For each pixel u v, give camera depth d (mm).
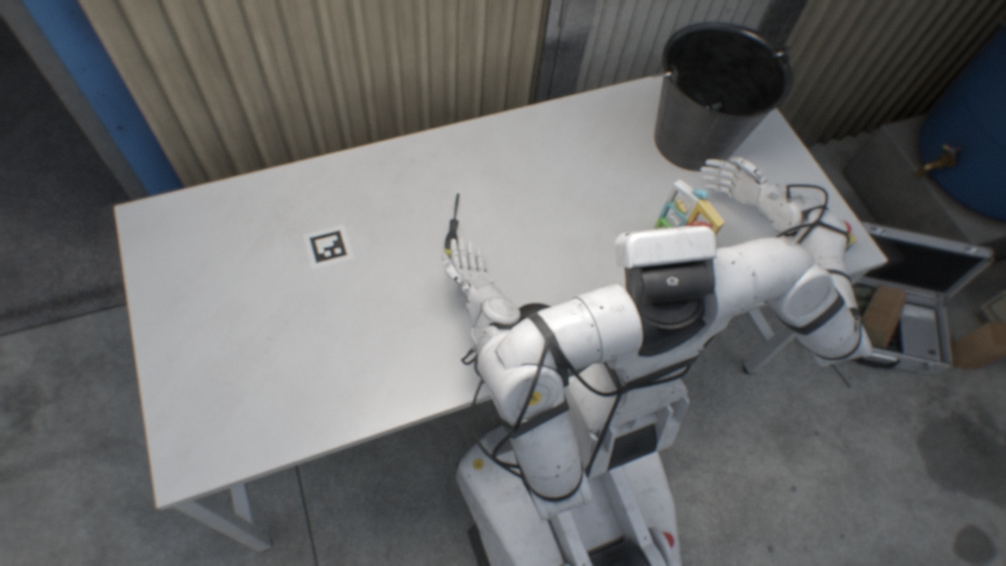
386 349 1487
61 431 2132
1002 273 2645
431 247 1618
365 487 2109
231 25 1493
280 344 1477
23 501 2027
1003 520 2186
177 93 1587
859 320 1180
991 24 2539
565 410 948
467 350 1498
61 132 2682
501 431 1889
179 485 1324
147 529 2012
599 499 1776
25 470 2069
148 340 1462
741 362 2393
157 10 1406
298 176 1692
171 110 1628
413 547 2035
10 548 1965
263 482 2097
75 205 2527
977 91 2206
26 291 2350
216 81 1606
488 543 1807
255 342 1475
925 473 2244
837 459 2247
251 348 1468
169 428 1376
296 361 1461
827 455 2252
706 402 2314
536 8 1719
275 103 1702
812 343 1125
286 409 1409
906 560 2107
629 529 1694
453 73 1816
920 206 2497
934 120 2429
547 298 1572
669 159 1779
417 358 1482
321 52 1635
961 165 2316
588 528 1747
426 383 1456
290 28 1528
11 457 2085
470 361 1349
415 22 1644
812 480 2209
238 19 1486
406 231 1635
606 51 1962
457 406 1437
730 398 2326
